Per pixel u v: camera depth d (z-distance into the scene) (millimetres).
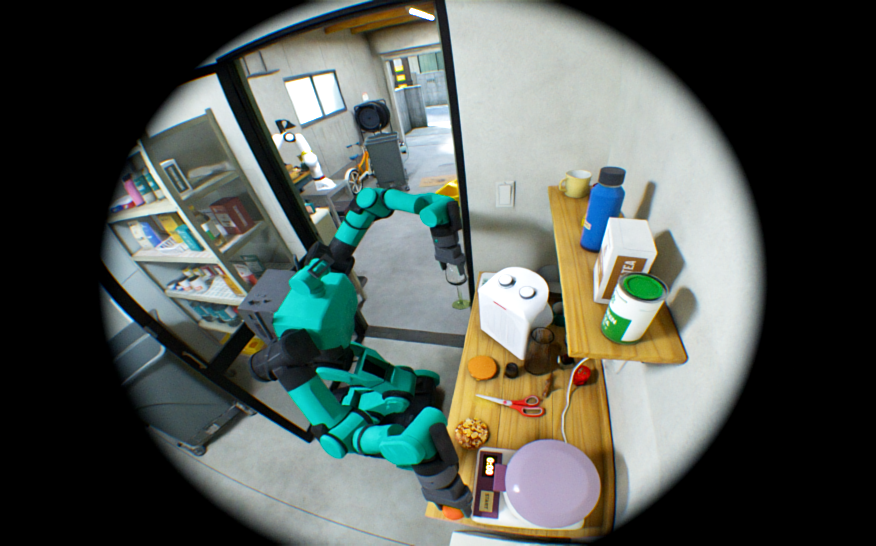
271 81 3099
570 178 880
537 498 511
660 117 542
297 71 3472
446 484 554
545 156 994
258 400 1279
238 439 1703
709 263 401
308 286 756
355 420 722
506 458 698
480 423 848
